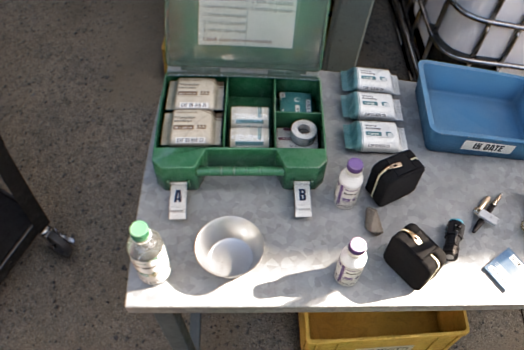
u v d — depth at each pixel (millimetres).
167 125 854
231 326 1510
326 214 959
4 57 1550
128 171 1582
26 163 1440
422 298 957
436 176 1096
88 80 1660
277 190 942
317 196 968
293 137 961
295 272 886
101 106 1639
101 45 1745
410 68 2295
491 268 1034
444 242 1029
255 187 927
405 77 2255
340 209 975
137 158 1615
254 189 925
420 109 1140
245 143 904
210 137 866
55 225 1405
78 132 1563
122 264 1451
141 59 1789
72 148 1531
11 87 1518
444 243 1028
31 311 1275
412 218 1026
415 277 917
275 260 882
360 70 1097
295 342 1567
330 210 966
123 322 1382
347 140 1028
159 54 1830
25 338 1238
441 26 1937
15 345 1217
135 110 1687
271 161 922
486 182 1141
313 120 986
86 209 1470
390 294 936
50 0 1738
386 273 952
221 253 847
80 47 1704
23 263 1317
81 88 1635
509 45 1954
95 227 1460
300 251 907
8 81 1521
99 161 1554
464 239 1050
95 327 1341
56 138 1520
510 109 1280
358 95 1061
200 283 813
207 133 864
